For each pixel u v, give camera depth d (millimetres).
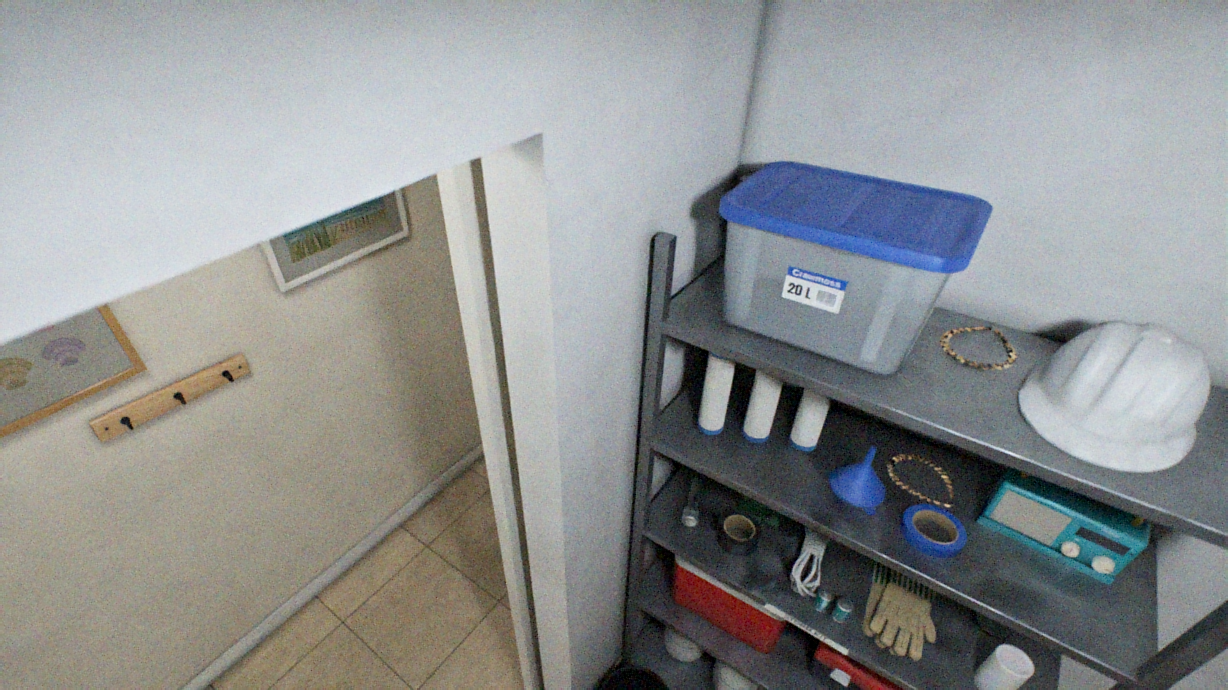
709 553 1533
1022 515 1105
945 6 953
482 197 950
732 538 1512
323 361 2064
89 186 398
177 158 433
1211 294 935
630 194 974
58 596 1644
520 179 810
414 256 2216
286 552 2260
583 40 740
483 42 617
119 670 1881
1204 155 861
